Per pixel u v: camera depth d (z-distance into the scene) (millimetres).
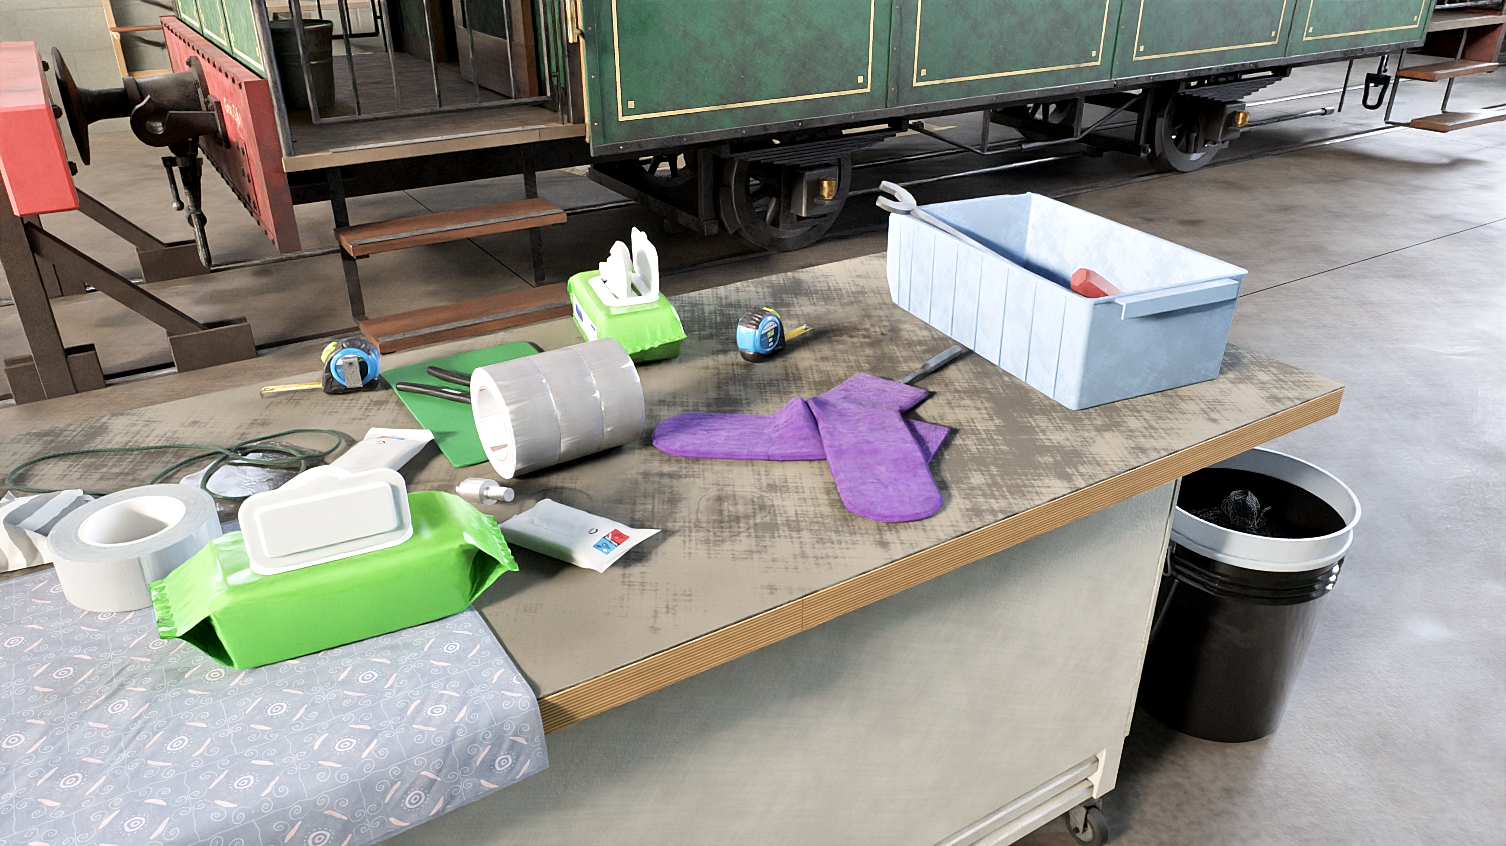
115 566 873
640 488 1079
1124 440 1169
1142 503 1378
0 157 2734
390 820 754
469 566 874
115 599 886
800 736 1182
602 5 3168
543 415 1044
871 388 1272
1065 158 5629
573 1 3072
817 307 1547
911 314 1520
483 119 3371
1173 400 1260
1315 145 6310
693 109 3460
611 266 1365
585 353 1094
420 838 946
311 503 800
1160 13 4453
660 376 1329
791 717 1161
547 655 843
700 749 1101
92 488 1084
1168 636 1860
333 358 1251
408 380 1309
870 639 1183
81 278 3143
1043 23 4127
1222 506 1829
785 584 928
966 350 1400
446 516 883
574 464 1125
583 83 3254
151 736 762
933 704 1298
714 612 893
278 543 802
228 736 761
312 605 818
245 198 3388
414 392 1273
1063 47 4232
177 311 3352
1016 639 1342
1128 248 1415
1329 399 1288
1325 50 5165
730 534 1001
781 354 1390
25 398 3177
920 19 3807
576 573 945
